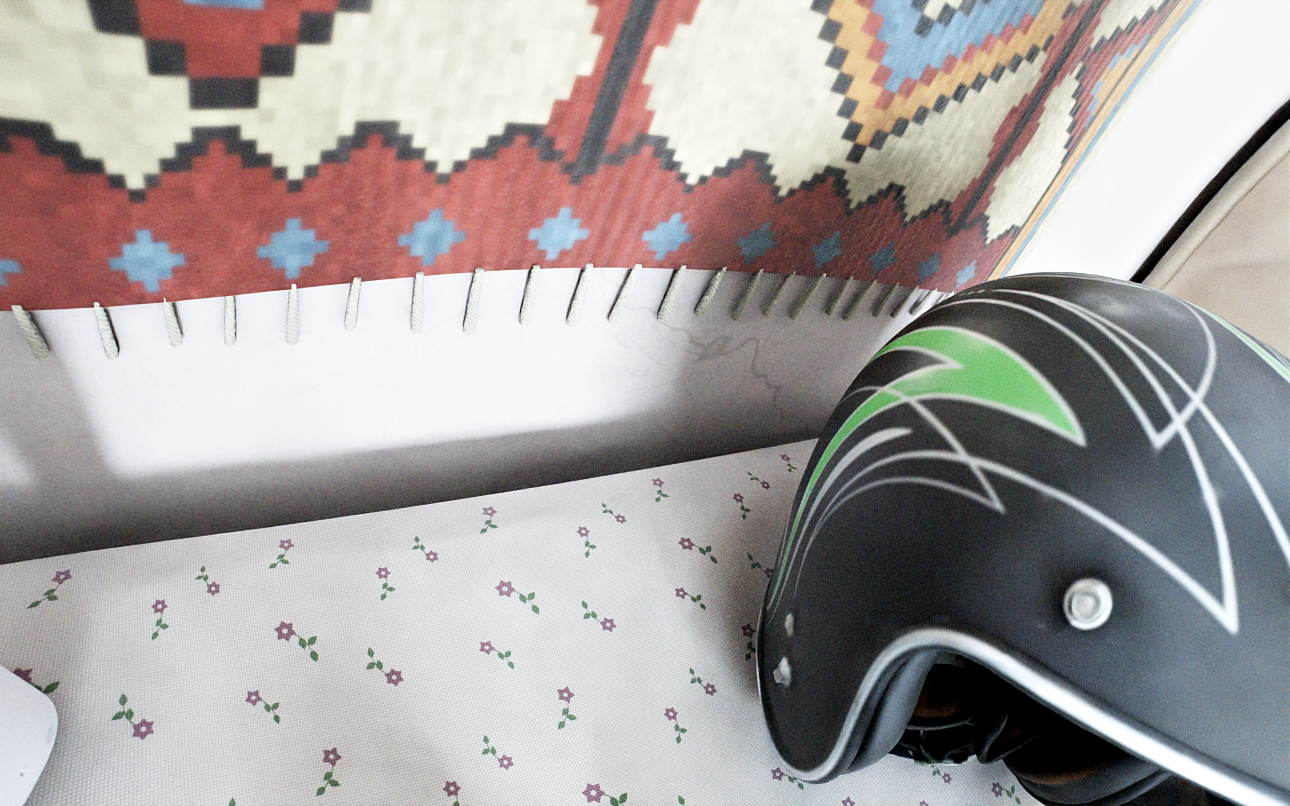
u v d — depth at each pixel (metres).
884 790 0.297
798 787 0.286
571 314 0.357
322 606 0.269
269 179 0.219
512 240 0.302
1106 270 0.698
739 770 0.284
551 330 0.368
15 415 0.234
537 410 0.418
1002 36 0.324
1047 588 0.162
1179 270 0.692
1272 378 0.160
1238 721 0.130
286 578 0.271
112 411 0.260
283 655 0.248
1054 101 0.391
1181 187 0.626
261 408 0.309
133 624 0.227
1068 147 0.445
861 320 0.513
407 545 0.313
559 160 0.280
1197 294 0.670
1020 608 0.166
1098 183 0.524
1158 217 0.659
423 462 0.405
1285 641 0.128
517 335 0.359
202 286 0.235
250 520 0.366
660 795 0.263
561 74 0.247
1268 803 0.127
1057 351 0.191
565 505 0.367
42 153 0.169
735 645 0.335
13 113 0.158
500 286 0.327
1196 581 0.138
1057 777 0.267
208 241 0.222
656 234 0.339
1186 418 0.155
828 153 0.344
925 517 0.201
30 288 0.196
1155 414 0.160
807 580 0.257
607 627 0.320
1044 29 0.332
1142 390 0.166
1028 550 0.169
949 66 0.328
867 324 0.523
